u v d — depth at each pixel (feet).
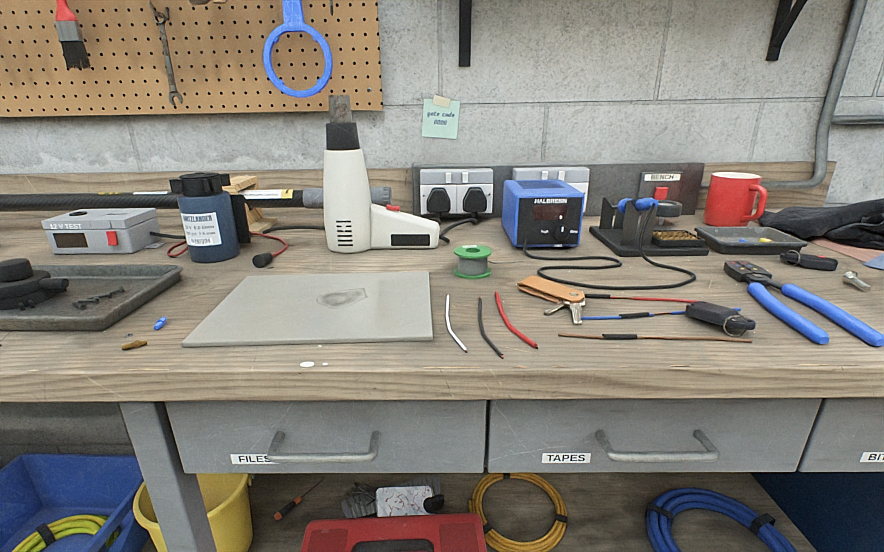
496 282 1.998
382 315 1.654
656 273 2.067
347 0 2.783
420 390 1.383
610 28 2.888
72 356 1.461
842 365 1.337
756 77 2.982
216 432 1.661
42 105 3.036
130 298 1.727
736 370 1.341
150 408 1.625
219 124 3.140
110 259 2.400
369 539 2.801
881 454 1.653
